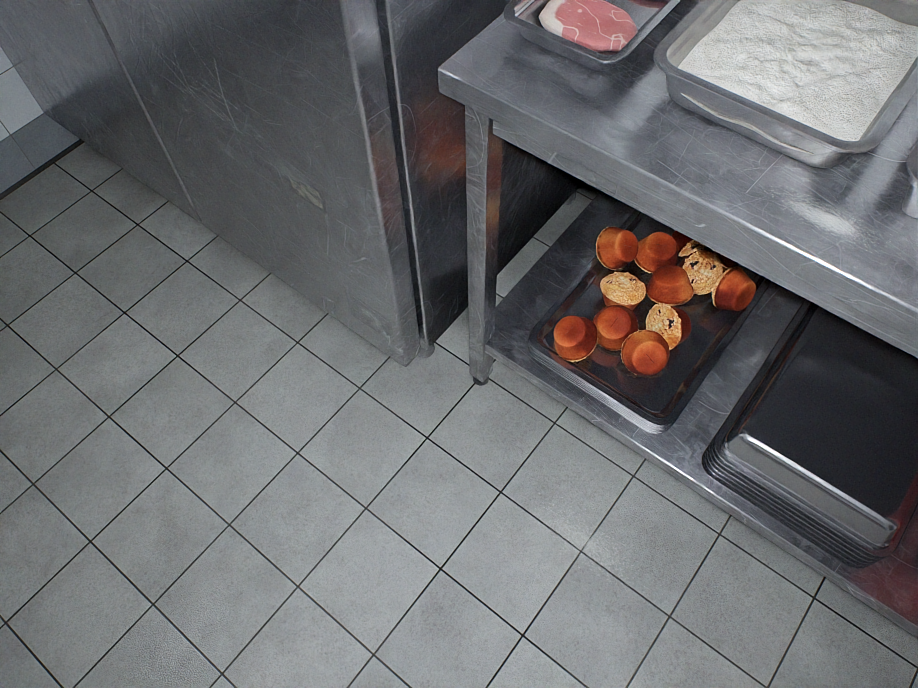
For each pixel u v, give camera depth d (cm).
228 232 162.8
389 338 143.9
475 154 104.1
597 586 142.2
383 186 105.6
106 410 165.1
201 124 128.7
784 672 133.4
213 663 136.7
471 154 104.7
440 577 143.8
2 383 169.5
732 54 88.4
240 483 155.1
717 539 146.5
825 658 134.4
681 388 137.3
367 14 83.1
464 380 166.9
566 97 88.7
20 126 194.2
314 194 118.8
